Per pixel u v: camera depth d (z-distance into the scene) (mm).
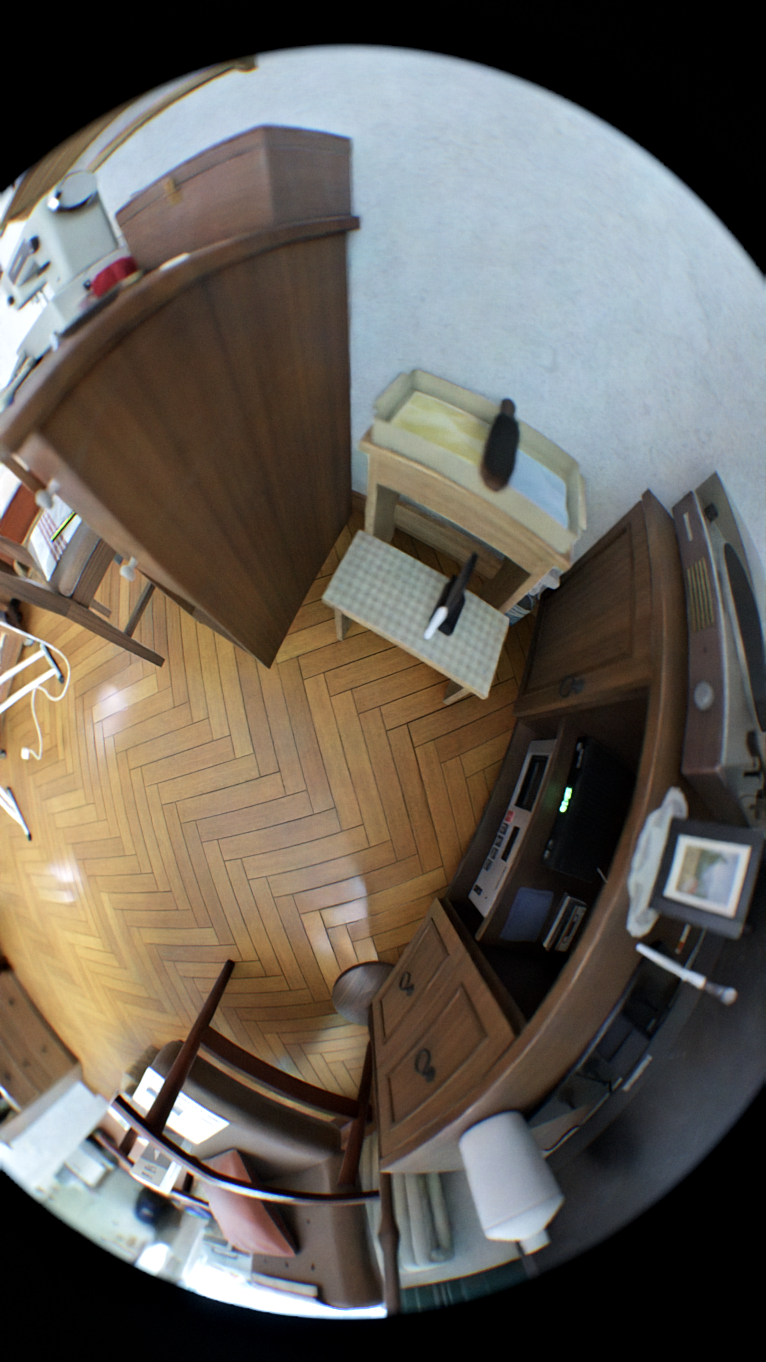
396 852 691
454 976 338
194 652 792
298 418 378
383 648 780
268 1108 258
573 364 210
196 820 711
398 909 663
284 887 680
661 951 124
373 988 584
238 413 268
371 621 551
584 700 379
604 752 390
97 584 456
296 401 348
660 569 227
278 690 768
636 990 118
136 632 811
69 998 515
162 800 720
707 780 131
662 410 145
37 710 777
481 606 553
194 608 742
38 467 148
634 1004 112
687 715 176
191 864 689
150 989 591
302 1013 599
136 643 644
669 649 206
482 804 704
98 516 216
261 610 592
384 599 558
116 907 650
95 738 754
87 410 109
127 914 648
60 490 197
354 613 555
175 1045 299
